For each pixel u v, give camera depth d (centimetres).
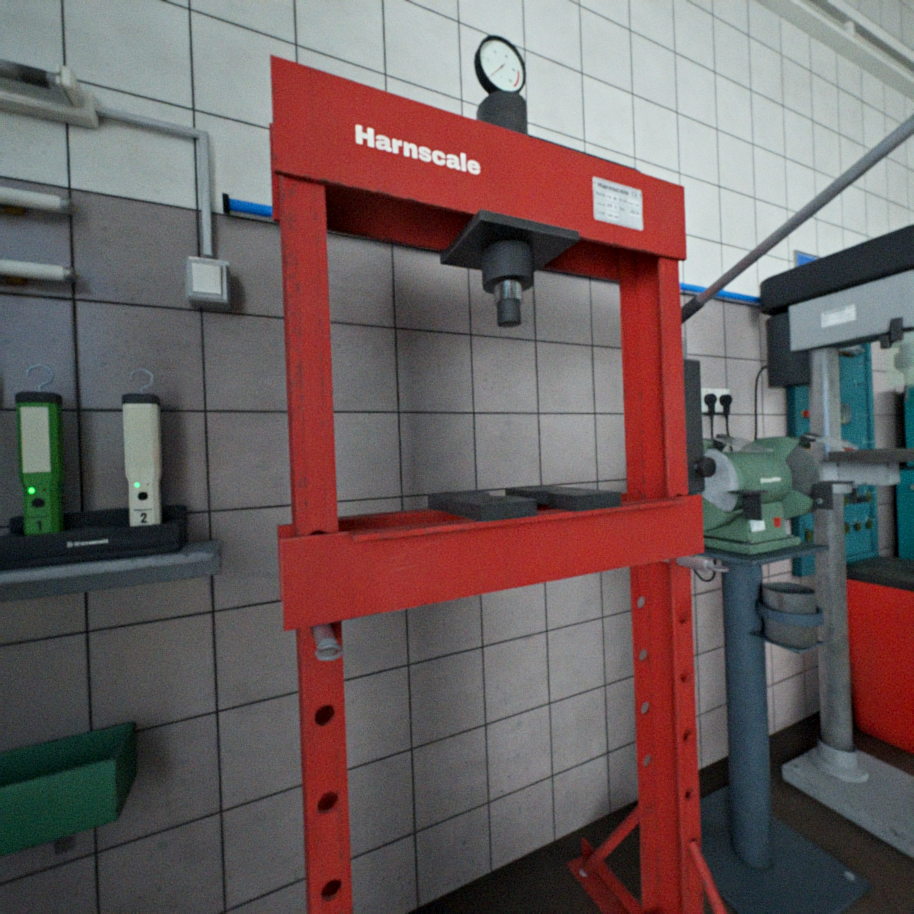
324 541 51.8
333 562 52.2
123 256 79.0
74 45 76.5
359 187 54.6
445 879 103.1
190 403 82.9
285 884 88.6
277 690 88.5
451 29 106.9
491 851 108.2
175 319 82.1
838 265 121.2
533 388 115.3
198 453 83.4
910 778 127.0
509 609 111.3
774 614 96.8
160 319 81.2
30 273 70.6
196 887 82.2
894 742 146.6
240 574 86.1
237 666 85.6
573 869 107.2
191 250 83.4
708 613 142.4
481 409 108.8
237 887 85.1
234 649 85.4
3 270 69.2
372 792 96.2
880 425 190.0
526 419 114.3
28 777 71.6
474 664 107.0
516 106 66.4
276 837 88.1
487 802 107.9
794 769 132.0
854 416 178.3
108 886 76.8
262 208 85.0
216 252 85.1
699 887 79.6
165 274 81.6
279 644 88.8
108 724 77.1
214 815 83.6
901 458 108.1
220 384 85.1
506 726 110.5
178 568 81.4
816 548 102.1
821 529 131.6
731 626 107.8
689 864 78.6
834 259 121.9
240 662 85.8
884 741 149.2
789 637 95.9
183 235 82.9
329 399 53.7
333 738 53.3
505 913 98.1
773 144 160.7
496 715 109.3
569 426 120.1
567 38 121.7
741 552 99.4
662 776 86.7
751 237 154.5
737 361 150.4
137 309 79.7
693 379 81.6
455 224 72.2
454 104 106.9
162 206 81.5
